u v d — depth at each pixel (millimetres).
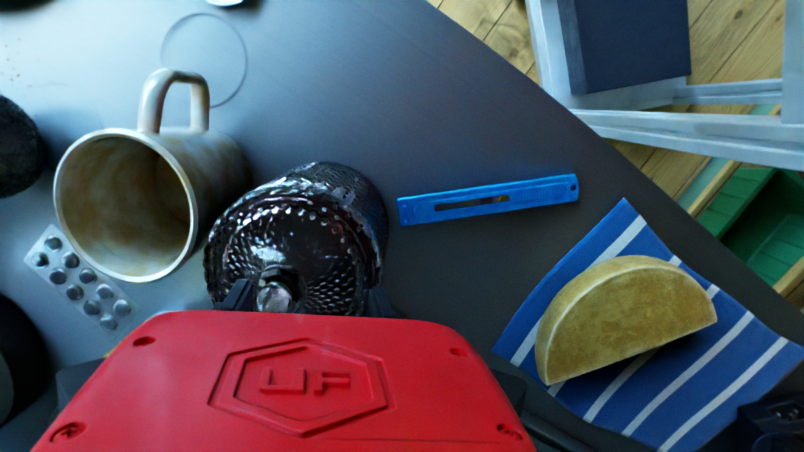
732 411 348
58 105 280
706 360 333
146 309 326
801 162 334
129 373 86
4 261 316
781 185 979
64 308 327
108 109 280
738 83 779
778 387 342
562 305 293
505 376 149
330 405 85
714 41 1071
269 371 93
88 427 69
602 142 284
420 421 82
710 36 1068
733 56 1081
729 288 315
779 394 344
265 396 85
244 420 75
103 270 214
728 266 309
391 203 298
